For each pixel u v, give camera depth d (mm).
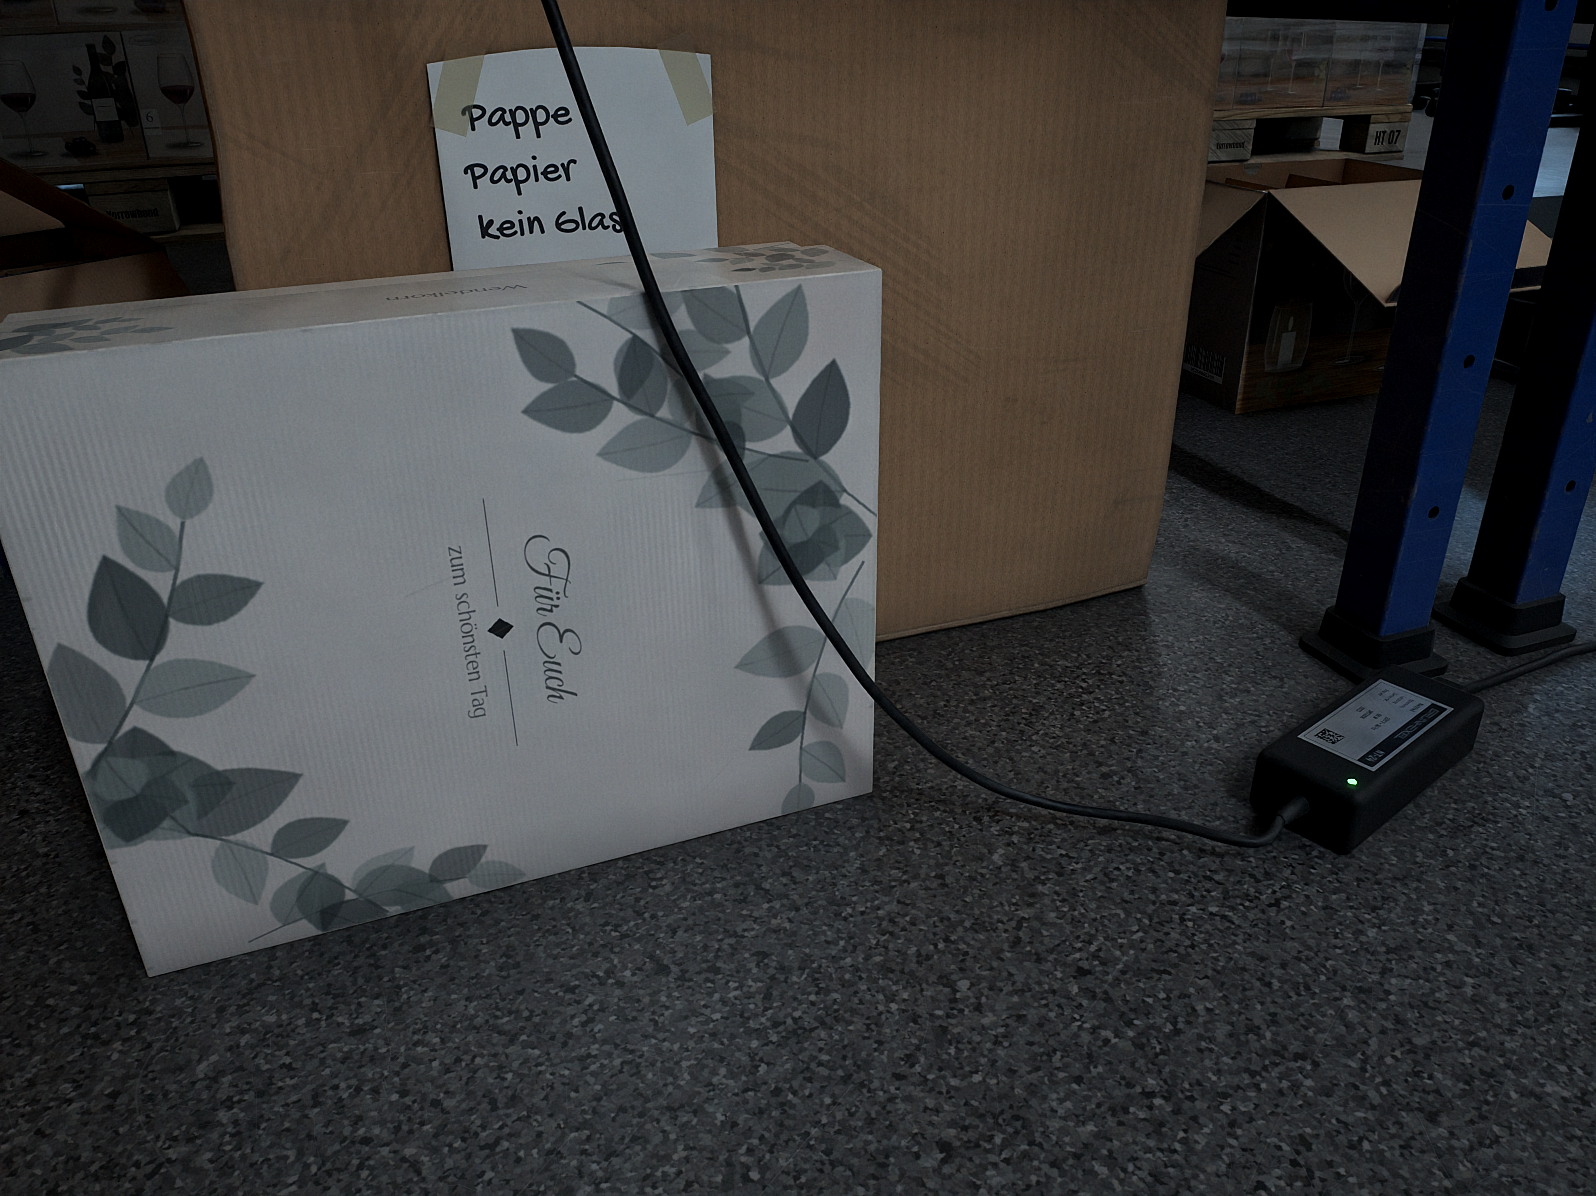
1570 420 790
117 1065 534
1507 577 852
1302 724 704
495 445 540
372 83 614
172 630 518
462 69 622
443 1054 540
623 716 625
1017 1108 512
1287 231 1259
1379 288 1136
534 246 673
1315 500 1112
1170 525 1063
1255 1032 547
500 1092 521
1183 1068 530
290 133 611
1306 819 667
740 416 581
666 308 538
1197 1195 473
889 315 772
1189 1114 508
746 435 586
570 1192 477
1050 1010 561
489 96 633
